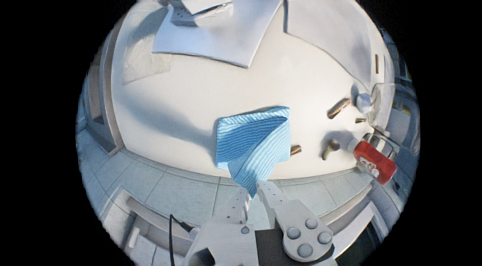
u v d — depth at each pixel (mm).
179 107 124
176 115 130
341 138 170
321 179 217
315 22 59
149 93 104
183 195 135
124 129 126
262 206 149
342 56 81
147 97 107
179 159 174
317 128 153
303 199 162
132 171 118
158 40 56
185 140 152
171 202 112
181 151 164
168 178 156
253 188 85
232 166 122
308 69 106
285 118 121
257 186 87
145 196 93
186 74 103
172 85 107
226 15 55
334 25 51
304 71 108
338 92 120
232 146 147
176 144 156
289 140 129
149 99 109
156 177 143
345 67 90
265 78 114
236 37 77
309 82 116
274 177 209
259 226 111
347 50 73
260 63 104
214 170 189
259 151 105
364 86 105
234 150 151
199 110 130
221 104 128
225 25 66
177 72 99
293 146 169
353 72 92
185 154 167
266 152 108
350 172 235
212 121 139
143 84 94
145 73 84
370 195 152
